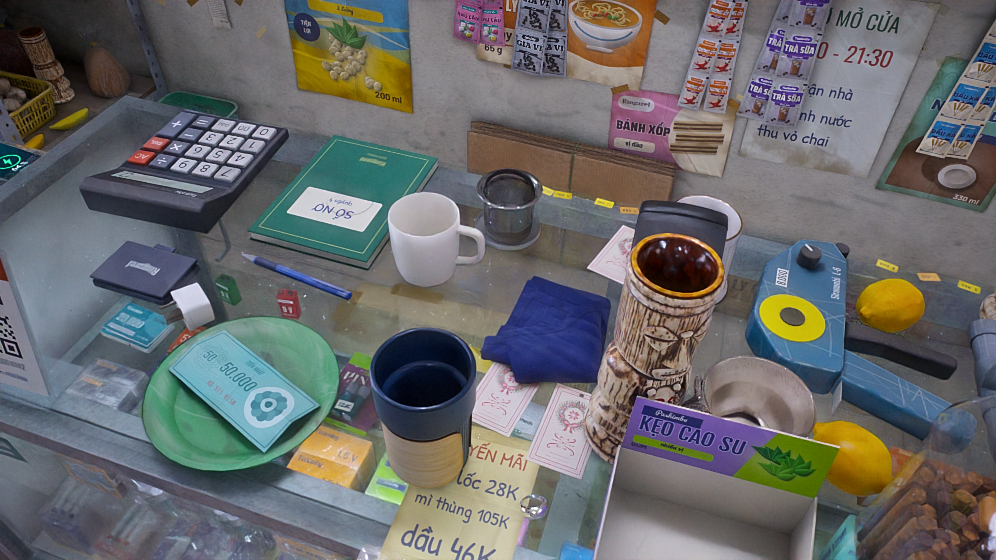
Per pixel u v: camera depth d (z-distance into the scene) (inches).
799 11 58.81
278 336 27.57
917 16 56.93
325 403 25.09
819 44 60.21
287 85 82.96
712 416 20.23
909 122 62.79
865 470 22.53
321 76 80.31
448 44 72.48
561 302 29.03
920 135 63.13
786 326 26.94
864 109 63.16
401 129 81.85
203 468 23.17
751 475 21.21
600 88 70.27
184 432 24.70
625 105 70.54
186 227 32.05
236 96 86.73
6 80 78.86
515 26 68.07
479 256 29.26
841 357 26.02
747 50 63.17
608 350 22.23
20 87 82.62
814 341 26.51
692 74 65.70
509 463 24.36
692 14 62.63
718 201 29.11
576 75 70.01
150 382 25.52
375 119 82.10
